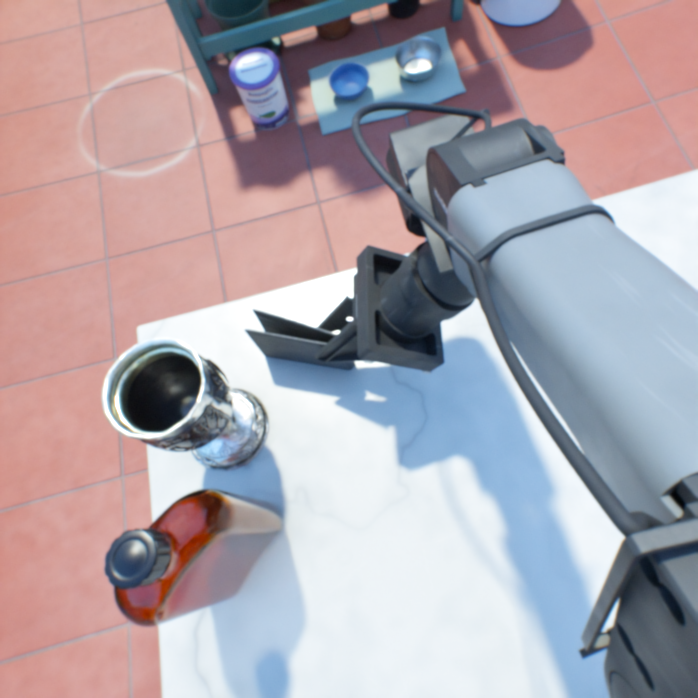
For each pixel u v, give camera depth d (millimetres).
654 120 1506
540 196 230
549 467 494
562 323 178
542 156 249
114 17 1937
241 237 1546
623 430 147
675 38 1594
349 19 1739
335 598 477
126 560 303
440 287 363
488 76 1639
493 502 489
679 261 551
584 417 169
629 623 141
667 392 146
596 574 460
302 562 491
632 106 1532
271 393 554
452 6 1700
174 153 1691
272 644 471
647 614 127
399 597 471
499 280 215
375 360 414
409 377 542
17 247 1627
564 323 178
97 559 1266
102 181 1682
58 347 1486
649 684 144
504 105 1593
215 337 587
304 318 581
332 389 548
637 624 136
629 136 1499
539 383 203
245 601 486
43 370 1466
